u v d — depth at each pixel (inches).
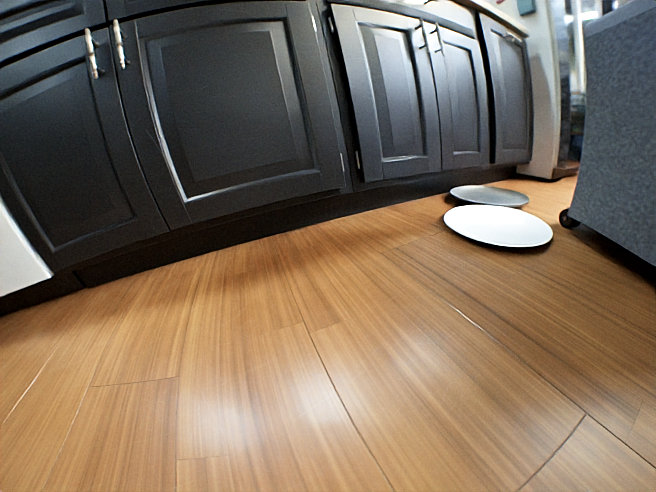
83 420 3.99
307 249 19.21
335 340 9.63
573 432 2.59
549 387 4.52
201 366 8.43
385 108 17.53
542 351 6.11
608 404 2.69
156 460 3.42
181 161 13.93
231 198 16.74
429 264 14.30
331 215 25.10
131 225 14.17
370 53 14.23
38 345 7.79
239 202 17.16
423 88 17.38
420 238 18.04
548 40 14.99
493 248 14.56
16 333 8.48
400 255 16.02
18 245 9.00
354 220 24.23
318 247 19.27
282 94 14.08
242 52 11.08
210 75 11.30
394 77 16.02
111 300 14.45
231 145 14.78
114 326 11.08
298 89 14.41
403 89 16.94
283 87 13.82
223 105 12.96
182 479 2.97
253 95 13.37
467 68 17.50
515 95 21.93
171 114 11.78
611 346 4.49
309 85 14.28
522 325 7.80
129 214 13.94
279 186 17.79
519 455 2.77
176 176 14.34
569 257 11.11
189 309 12.91
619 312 5.63
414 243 17.39
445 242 16.71
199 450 4.25
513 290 10.12
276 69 12.78
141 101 10.14
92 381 6.28
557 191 25.51
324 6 10.71
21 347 7.09
